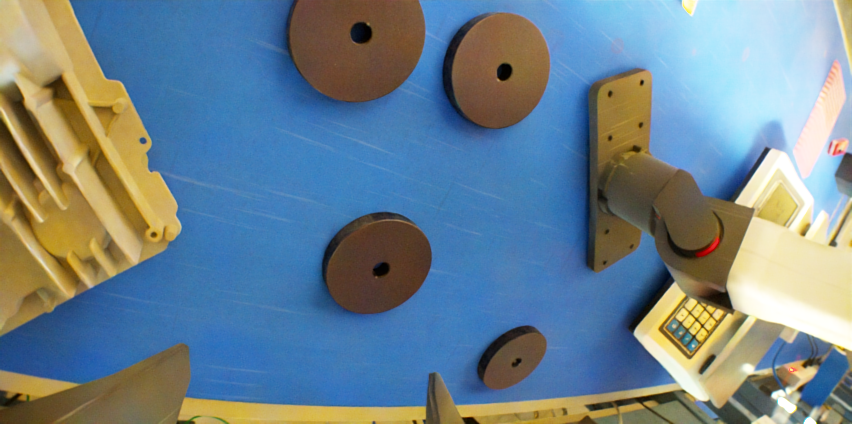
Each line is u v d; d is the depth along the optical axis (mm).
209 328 285
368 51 239
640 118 360
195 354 289
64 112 183
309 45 224
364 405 390
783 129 546
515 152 335
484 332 416
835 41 534
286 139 255
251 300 291
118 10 182
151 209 226
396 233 303
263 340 310
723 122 454
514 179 346
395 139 286
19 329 220
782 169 472
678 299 483
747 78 443
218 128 233
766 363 1259
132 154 209
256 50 224
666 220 297
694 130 432
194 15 201
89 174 191
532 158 345
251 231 270
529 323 443
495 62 277
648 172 337
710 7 364
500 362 429
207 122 229
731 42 401
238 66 224
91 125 183
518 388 495
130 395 88
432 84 280
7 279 187
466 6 265
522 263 395
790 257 235
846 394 1718
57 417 67
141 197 217
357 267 301
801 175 662
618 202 359
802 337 1488
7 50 136
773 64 461
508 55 279
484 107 289
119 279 241
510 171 341
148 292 254
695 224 280
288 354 325
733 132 475
